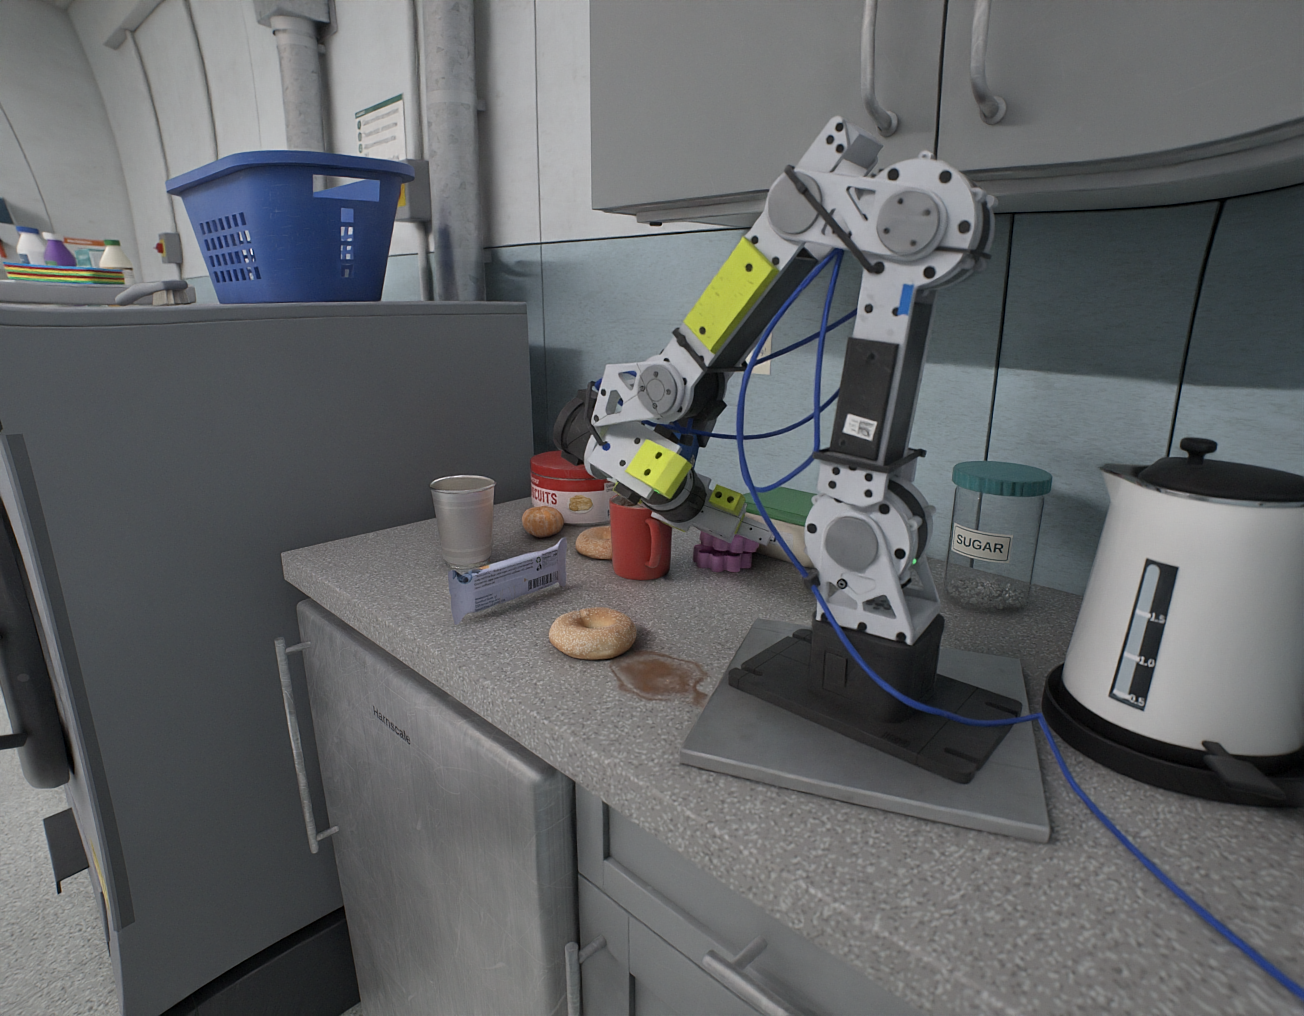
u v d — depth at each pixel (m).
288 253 1.125
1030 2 0.531
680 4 0.749
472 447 1.264
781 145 0.703
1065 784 0.522
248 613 1.051
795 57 0.672
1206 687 0.498
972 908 0.414
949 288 0.910
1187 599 0.497
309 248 1.128
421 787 0.814
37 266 1.707
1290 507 0.471
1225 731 0.499
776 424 1.133
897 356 0.510
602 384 0.661
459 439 1.242
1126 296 0.773
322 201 1.109
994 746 0.540
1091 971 0.374
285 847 1.158
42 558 0.859
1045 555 0.890
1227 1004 0.370
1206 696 0.499
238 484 1.007
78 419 0.857
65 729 1.229
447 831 0.788
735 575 0.924
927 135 0.604
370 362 1.107
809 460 0.556
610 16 0.819
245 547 1.030
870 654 0.559
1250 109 0.467
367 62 1.779
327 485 1.098
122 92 3.323
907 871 0.444
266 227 1.109
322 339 1.050
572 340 1.435
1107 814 0.489
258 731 1.093
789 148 0.697
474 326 1.221
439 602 0.840
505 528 1.110
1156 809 0.493
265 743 1.104
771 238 0.544
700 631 0.768
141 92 3.137
